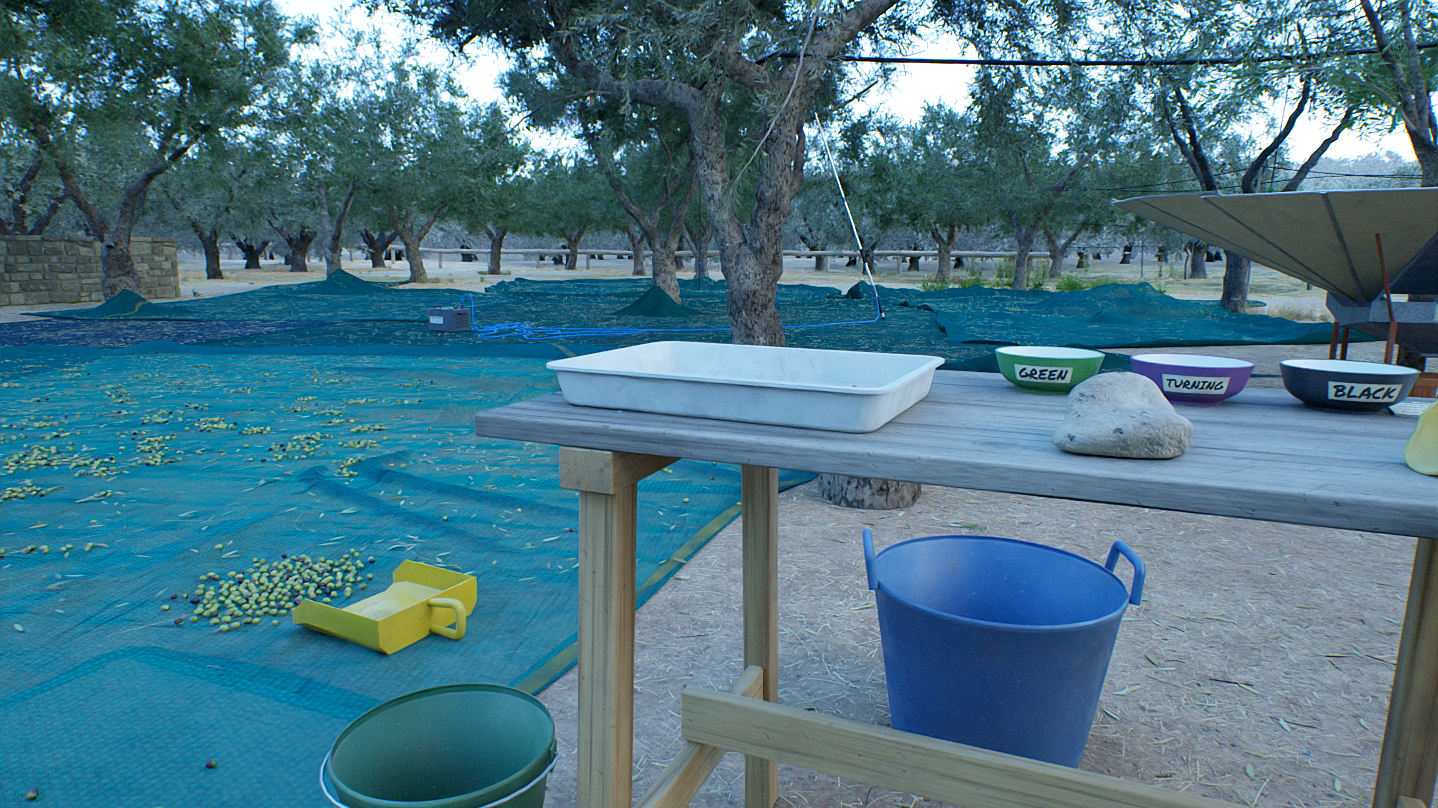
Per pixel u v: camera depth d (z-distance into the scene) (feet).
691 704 3.725
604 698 2.893
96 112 33.339
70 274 44.999
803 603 7.371
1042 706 4.654
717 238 19.222
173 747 5.187
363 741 3.982
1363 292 14.073
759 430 2.637
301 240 97.471
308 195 62.523
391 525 9.312
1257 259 14.904
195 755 5.102
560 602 7.361
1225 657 6.446
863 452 2.379
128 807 4.647
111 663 6.192
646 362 3.586
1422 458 2.233
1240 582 7.906
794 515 9.805
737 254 19.132
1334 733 5.429
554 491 10.652
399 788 4.145
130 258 37.860
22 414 15.278
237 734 5.323
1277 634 6.827
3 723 5.425
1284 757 5.161
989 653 4.584
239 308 41.643
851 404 2.555
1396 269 13.090
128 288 37.840
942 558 5.900
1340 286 14.142
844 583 7.813
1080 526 9.484
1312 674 6.191
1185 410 3.013
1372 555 8.627
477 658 6.309
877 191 80.337
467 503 10.197
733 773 4.979
